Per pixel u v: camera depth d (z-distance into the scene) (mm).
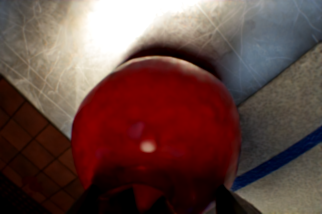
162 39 166
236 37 159
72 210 101
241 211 101
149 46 169
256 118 181
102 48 173
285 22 151
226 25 157
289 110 175
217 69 170
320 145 185
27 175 1558
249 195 215
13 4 165
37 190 1607
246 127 186
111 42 171
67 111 200
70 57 179
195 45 165
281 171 200
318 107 171
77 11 163
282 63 163
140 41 168
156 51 170
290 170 199
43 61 183
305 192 207
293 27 151
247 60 165
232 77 172
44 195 1628
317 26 149
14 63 186
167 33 164
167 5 155
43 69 186
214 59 168
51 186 1573
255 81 171
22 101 1303
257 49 161
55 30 171
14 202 1702
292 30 152
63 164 1474
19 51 181
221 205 115
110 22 164
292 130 182
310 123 178
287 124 181
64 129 209
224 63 168
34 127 1372
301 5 145
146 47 169
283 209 219
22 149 1466
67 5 162
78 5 161
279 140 187
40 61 183
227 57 166
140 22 162
